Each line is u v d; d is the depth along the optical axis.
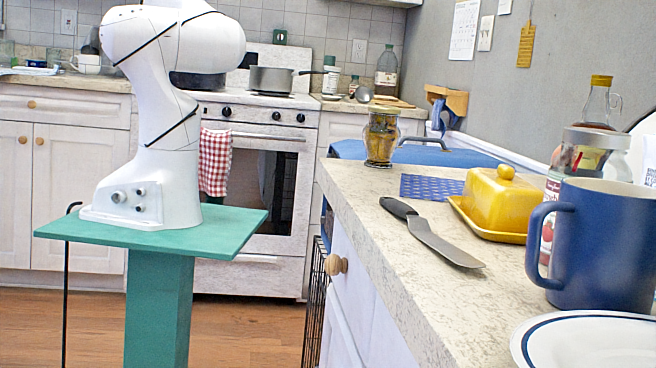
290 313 2.916
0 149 2.723
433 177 1.092
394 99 3.070
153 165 1.210
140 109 1.212
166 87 1.184
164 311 1.262
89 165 2.773
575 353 0.418
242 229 1.264
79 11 3.217
